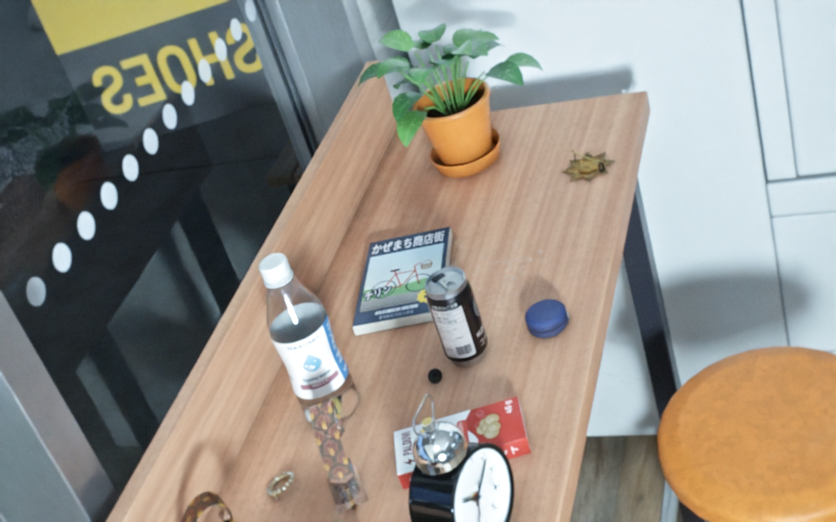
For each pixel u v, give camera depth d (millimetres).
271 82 2026
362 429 1327
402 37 1672
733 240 2038
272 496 1284
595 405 2351
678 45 1854
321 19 1870
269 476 1312
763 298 2092
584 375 1287
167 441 1232
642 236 1790
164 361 3215
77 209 4120
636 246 1803
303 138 2017
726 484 1466
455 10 1922
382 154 1810
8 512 1215
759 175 1950
